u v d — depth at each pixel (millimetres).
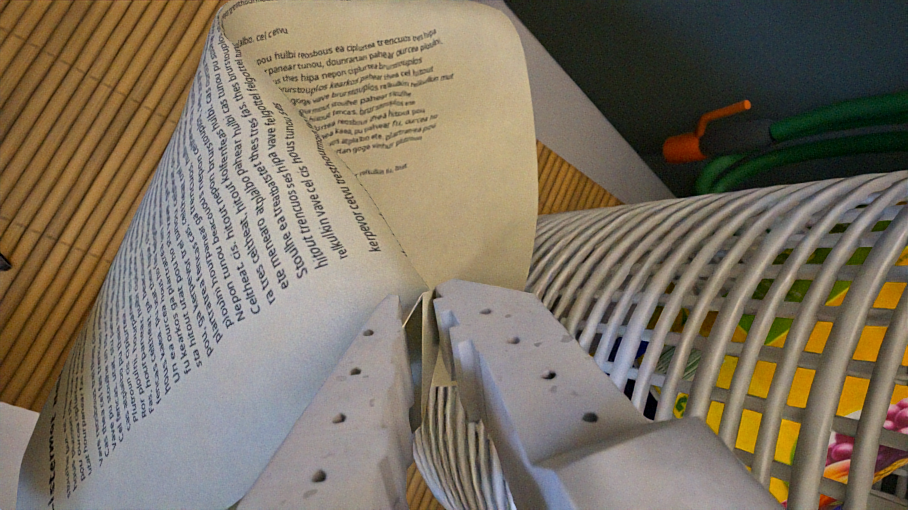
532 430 76
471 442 254
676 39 639
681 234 212
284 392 124
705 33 613
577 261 242
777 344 190
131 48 258
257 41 202
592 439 74
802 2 530
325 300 125
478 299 106
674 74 682
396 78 246
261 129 150
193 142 159
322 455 79
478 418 105
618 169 399
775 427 139
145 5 261
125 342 167
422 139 271
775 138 550
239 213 141
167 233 160
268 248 134
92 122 252
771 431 139
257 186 142
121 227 257
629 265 214
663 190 419
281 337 127
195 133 159
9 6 238
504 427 86
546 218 322
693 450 60
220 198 146
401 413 93
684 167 755
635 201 407
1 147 237
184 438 140
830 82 582
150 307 159
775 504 54
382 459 77
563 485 58
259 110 154
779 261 212
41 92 243
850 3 508
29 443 214
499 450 96
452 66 256
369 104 247
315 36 216
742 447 186
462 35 257
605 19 670
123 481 155
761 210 201
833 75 574
